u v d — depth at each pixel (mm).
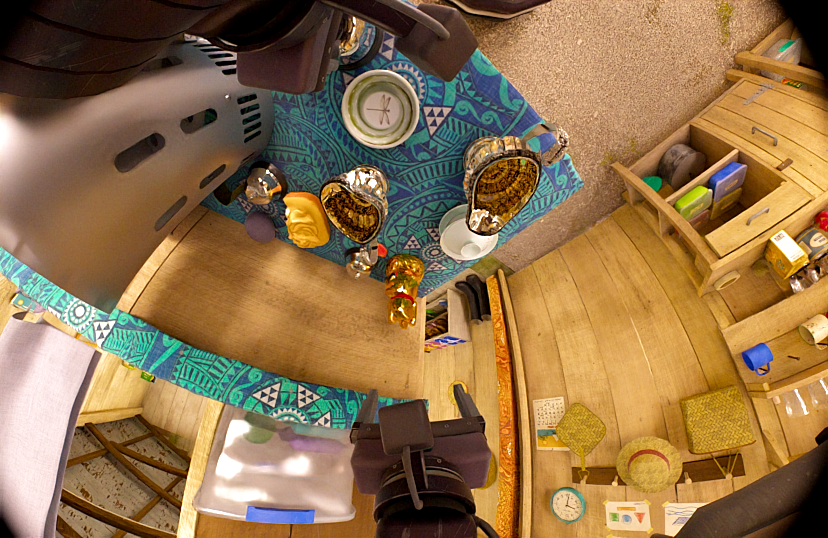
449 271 466
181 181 114
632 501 328
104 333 123
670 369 479
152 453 963
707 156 329
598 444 626
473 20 432
